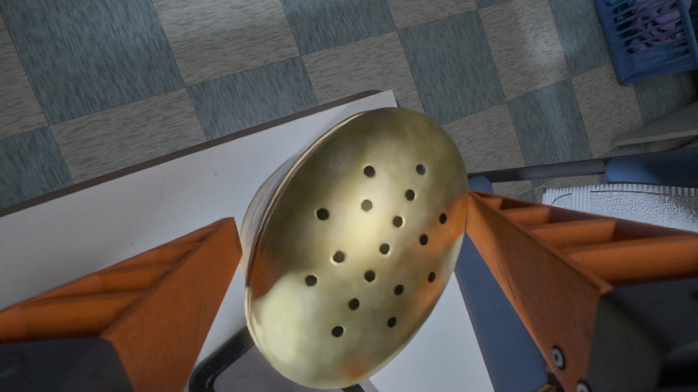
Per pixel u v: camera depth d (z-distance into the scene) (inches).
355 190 3.69
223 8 35.48
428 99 42.61
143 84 33.32
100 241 7.00
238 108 35.96
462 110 44.07
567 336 2.45
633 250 2.53
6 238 6.53
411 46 41.91
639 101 53.95
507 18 46.20
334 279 3.58
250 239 5.13
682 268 2.58
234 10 35.80
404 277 3.81
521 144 46.89
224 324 7.72
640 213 14.99
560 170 19.12
